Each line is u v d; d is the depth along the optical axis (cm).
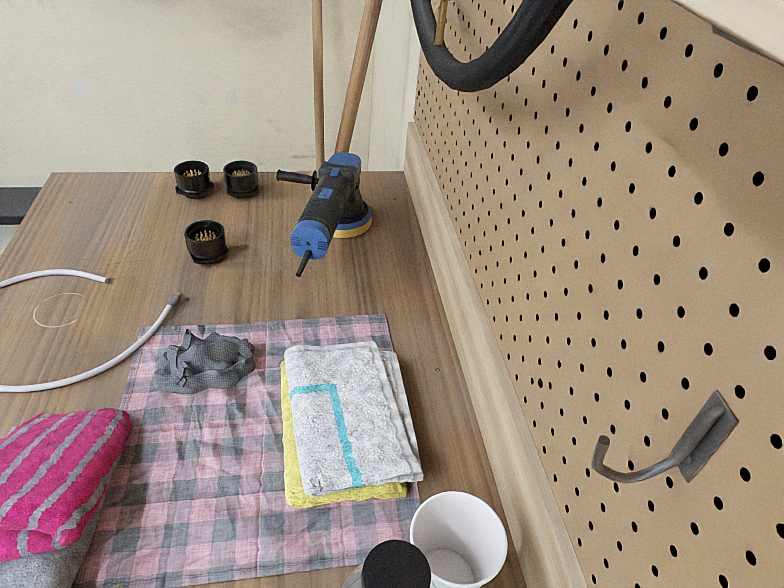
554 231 42.4
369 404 62.3
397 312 78.7
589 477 38.4
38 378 66.0
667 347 29.5
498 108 53.4
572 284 39.8
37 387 64.1
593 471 37.8
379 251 88.8
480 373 63.9
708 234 26.2
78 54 148.2
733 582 25.5
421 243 91.2
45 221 88.4
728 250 25.0
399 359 72.3
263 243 88.2
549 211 43.1
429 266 86.9
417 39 99.9
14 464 51.2
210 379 65.9
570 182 39.6
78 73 151.3
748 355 24.1
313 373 64.5
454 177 69.7
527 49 32.3
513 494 54.7
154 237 87.4
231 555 52.4
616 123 33.5
